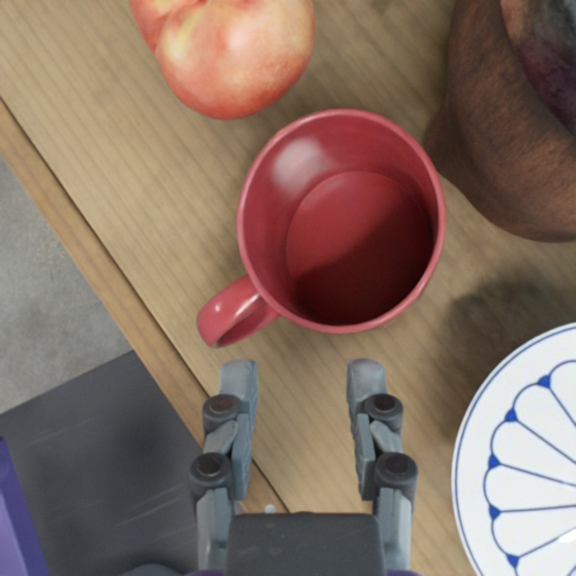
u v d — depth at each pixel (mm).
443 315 340
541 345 261
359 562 127
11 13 394
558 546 248
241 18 285
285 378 353
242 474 202
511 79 194
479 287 337
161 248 370
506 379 262
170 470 493
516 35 183
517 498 254
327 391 349
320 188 350
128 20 380
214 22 288
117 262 374
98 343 1316
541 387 257
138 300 371
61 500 508
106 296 374
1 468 415
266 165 268
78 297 1329
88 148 381
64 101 385
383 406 216
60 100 386
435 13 348
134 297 371
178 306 366
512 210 276
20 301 1352
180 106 372
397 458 196
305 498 348
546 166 203
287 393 353
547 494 249
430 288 342
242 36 287
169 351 366
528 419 256
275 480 352
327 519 136
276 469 352
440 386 338
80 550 503
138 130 376
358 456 212
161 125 373
